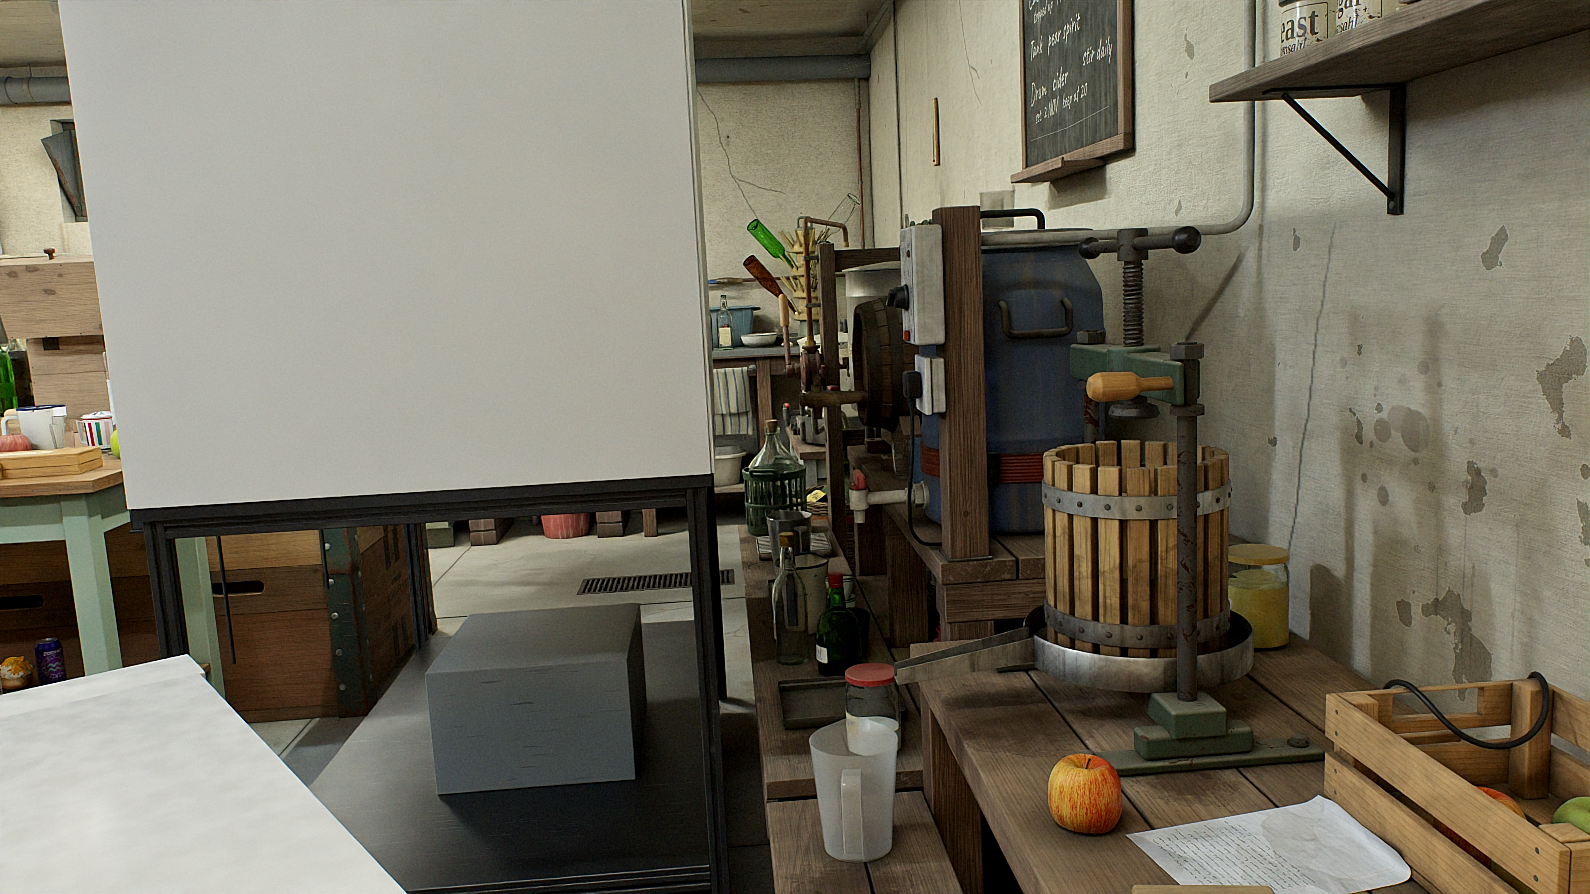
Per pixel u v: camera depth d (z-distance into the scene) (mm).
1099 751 1249
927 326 1625
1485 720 1079
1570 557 1107
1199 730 1183
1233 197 1774
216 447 1660
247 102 1597
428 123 1618
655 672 2742
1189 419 1161
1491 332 1199
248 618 3122
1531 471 1153
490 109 1621
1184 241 1134
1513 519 1184
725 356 5117
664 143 1645
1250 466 1771
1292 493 1644
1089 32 2331
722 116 5573
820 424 4369
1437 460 1304
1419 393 1330
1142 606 1250
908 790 1823
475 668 2109
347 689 3165
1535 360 1137
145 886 552
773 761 1790
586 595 4298
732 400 5050
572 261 1659
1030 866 1022
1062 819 1065
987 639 1365
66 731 763
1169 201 2022
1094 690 1427
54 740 747
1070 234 1666
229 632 2125
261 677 3148
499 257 1651
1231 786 1151
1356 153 1430
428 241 1641
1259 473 1742
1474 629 1258
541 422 1689
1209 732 1184
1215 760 1188
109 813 634
